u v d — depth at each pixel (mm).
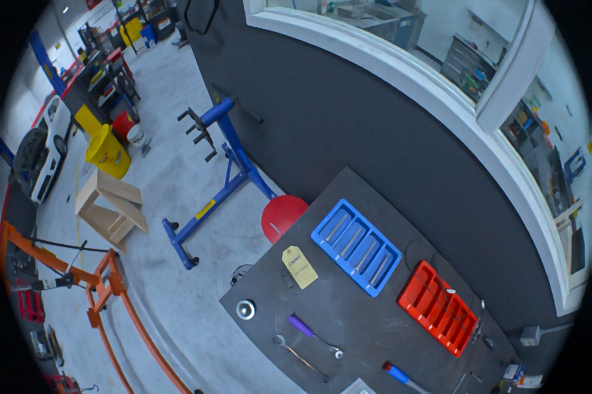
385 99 402
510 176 213
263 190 1473
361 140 567
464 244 432
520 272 240
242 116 1226
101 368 739
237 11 516
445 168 374
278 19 442
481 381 246
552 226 136
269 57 608
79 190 1769
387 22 1480
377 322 463
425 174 441
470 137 268
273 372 1049
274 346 448
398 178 539
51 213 1590
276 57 583
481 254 380
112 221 1406
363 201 624
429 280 478
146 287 1284
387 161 534
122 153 1701
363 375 393
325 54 438
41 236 1333
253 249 1451
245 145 1642
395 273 520
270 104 844
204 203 1621
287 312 491
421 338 420
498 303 355
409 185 516
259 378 1024
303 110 693
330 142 702
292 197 1209
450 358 360
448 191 401
